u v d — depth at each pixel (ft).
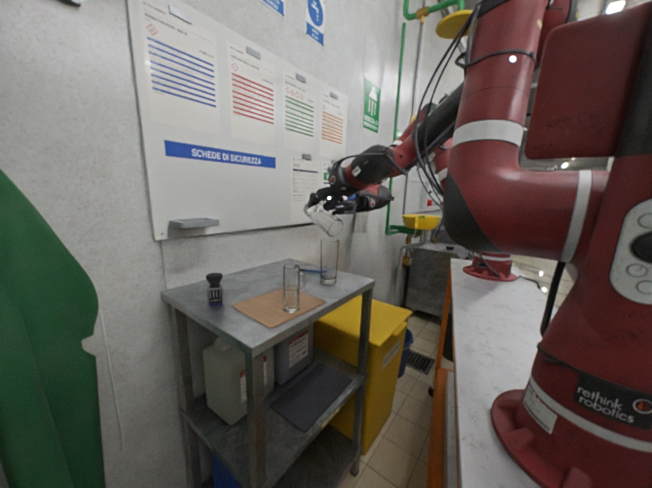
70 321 2.078
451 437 3.261
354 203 3.057
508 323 2.339
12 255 1.708
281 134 3.478
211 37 2.576
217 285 2.275
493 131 1.347
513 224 1.248
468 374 1.656
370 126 5.359
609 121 1.003
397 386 5.515
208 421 2.642
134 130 2.243
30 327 1.860
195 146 2.619
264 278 3.069
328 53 4.028
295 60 3.531
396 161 2.380
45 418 1.705
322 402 2.908
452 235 1.511
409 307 8.491
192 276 2.859
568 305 1.099
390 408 4.671
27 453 1.616
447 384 4.186
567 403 1.026
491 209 1.298
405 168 2.482
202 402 2.872
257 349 1.766
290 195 3.788
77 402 2.196
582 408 0.986
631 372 0.895
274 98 3.293
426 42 7.025
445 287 7.679
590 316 0.994
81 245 2.087
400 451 4.130
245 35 2.907
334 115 4.305
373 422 3.998
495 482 1.037
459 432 1.253
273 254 3.773
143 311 2.524
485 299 2.863
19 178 1.778
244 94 2.956
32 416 1.631
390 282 7.719
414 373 5.931
